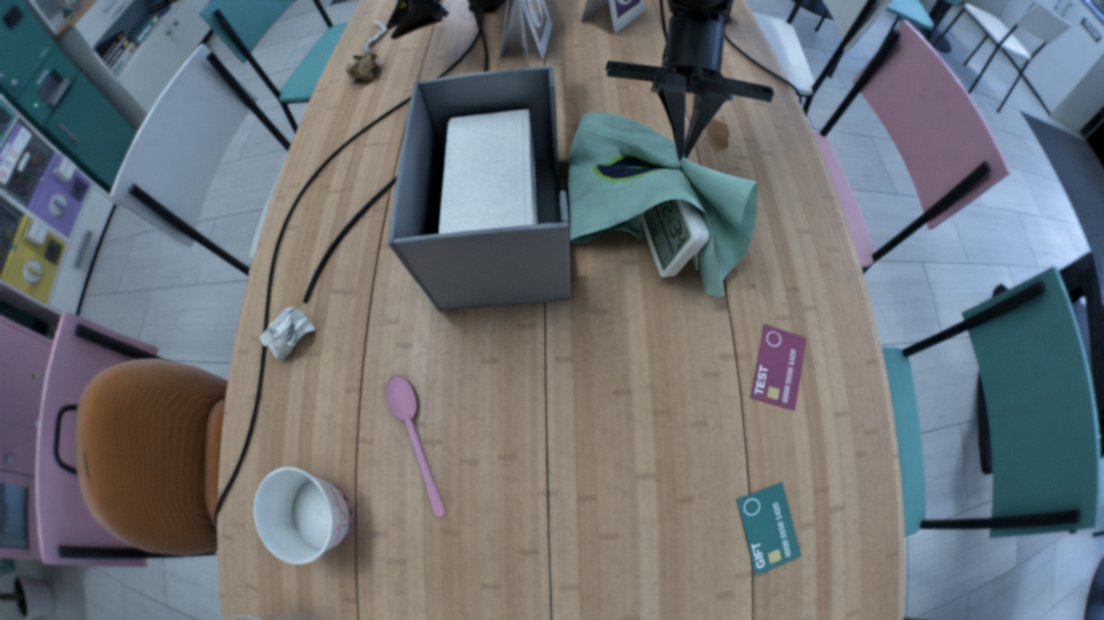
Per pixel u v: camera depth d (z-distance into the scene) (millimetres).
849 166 1467
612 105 585
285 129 1594
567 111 581
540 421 433
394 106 598
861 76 749
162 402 447
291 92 1038
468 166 420
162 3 1604
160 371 458
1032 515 372
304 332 454
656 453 419
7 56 609
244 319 477
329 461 417
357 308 480
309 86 1041
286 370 453
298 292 489
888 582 351
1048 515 340
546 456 422
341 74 639
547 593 371
